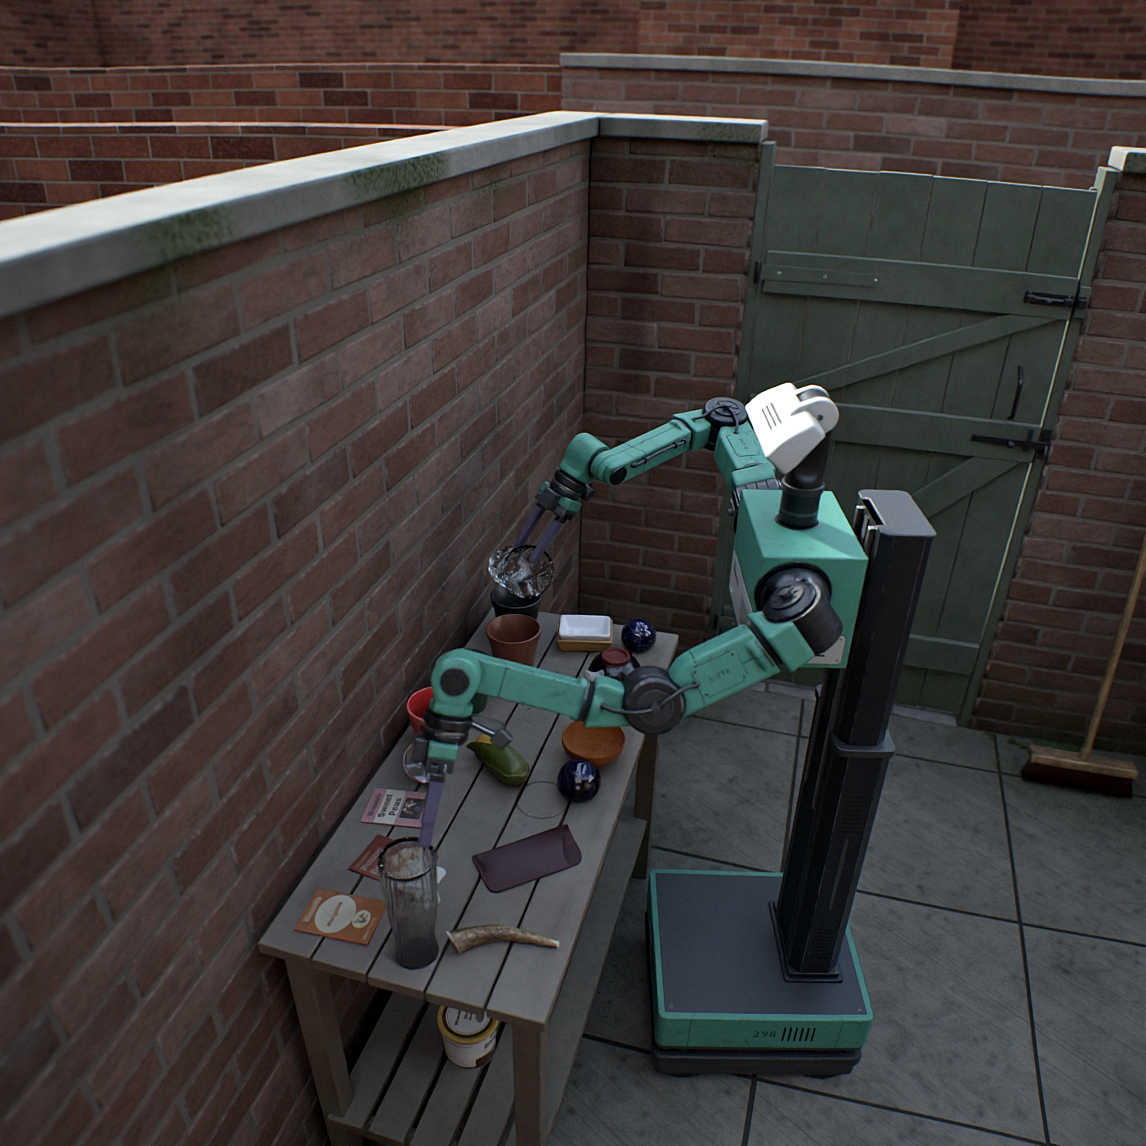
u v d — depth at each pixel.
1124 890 2.456
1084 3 8.540
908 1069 2.011
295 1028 1.613
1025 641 2.865
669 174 2.498
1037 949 2.294
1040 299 2.362
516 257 2.092
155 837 1.150
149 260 0.947
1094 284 2.338
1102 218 2.262
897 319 2.520
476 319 1.922
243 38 10.841
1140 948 2.288
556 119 2.310
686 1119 1.914
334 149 2.707
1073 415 2.510
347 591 1.550
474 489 2.063
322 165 1.363
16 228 0.909
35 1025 0.982
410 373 1.654
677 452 1.839
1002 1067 2.010
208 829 1.262
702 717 3.091
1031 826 2.673
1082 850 2.588
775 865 2.537
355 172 1.316
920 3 6.156
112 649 1.026
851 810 1.703
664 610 3.169
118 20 11.123
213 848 1.281
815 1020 1.860
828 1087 1.976
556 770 1.758
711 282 2.603
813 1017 1.865
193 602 1.158
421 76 3.874
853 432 2.679
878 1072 2.006
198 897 1.262
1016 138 3.399
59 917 0.997
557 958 1.397
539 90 3.779
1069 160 3.383
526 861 1.554
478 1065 1.779
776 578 1.405
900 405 2.628
